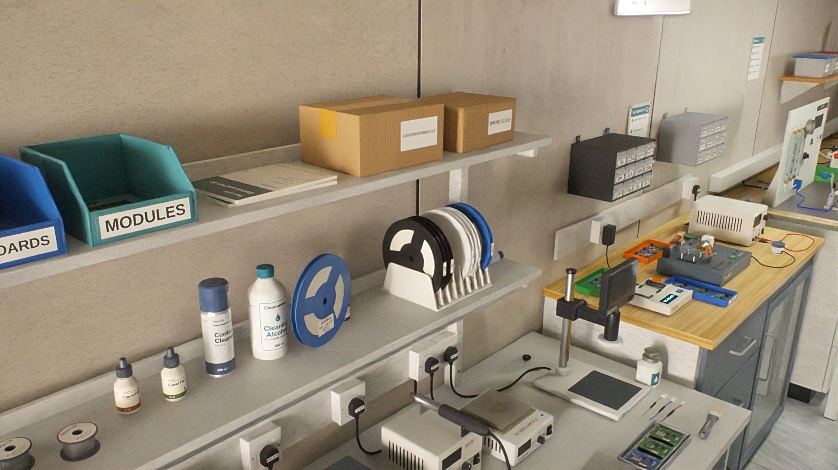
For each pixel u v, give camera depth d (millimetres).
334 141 1260
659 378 1983
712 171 3303
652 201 2799
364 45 1491
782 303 2940
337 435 1708
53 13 1024
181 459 1049
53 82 1045
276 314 1255
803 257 2605
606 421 1824
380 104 1322
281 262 1453
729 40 3087
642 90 2547
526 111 2011
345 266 1363
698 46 2843
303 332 1272
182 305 1298
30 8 1000
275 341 1269
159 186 1034
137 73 1137
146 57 1143
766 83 3618
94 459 1003
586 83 2232
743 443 2623
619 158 2214
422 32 1615
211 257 1322
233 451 1447
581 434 1768
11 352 1087
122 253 897
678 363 2056
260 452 1453
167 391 1139
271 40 1314
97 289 1168
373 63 1522
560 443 1731
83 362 1179
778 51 3649
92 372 1195
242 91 1292
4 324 1070
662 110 2719
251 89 1306
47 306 1113
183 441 1045
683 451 1706
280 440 1493
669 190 2908
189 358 1278
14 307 1075
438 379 1981
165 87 1179
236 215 1017
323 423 1634
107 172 1076
